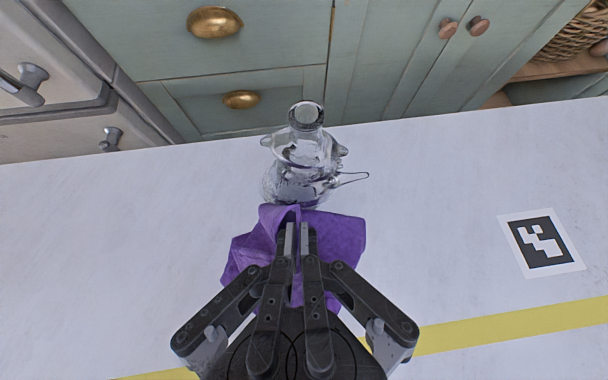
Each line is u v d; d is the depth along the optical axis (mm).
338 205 370
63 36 396
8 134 506
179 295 321
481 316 311
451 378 286
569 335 303
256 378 97
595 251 343
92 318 311
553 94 882
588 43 668
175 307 316
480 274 331
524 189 380
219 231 355
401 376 287
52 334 304
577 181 385
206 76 518
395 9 443
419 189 380
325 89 603
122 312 314
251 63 502
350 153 406
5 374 288
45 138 533
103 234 353
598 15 564
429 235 352
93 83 443
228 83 544
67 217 363
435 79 623
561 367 290
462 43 527
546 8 483
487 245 346
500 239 350
